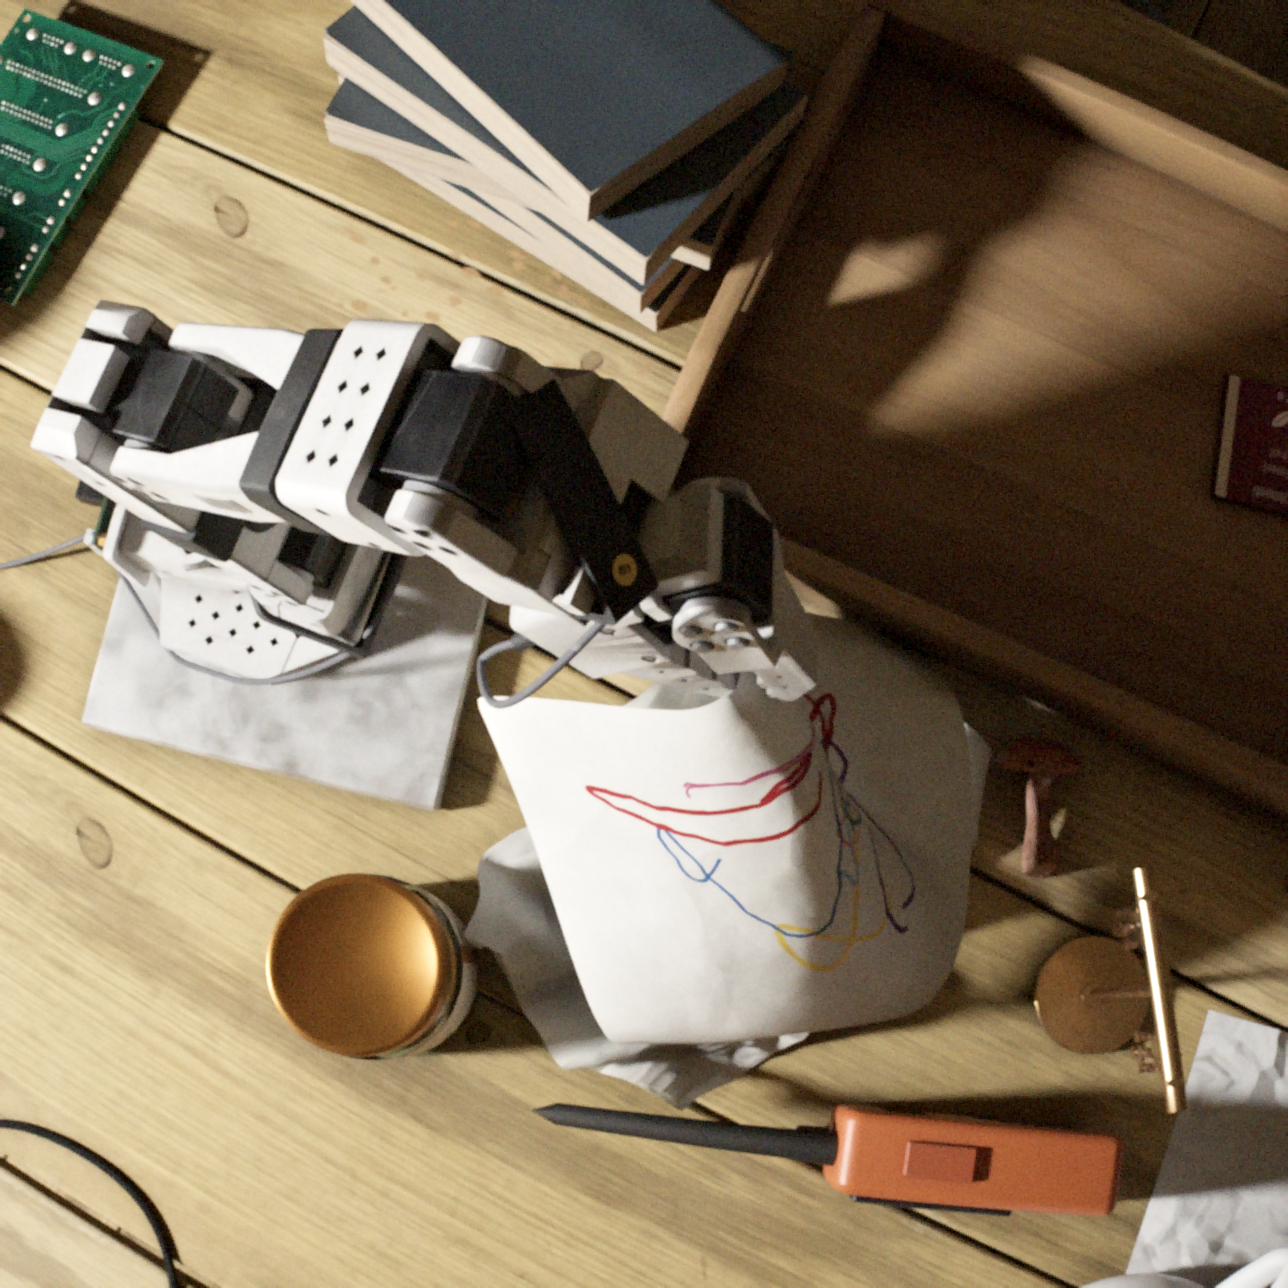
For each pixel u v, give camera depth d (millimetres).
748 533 496
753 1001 658
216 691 769
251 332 515
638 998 664
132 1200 1026
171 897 764
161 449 531
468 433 436
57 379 814
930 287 803
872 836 653
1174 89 832
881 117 821
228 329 522
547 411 452
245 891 764
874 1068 743
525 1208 734
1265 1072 736
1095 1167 677
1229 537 776
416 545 456
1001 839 761
